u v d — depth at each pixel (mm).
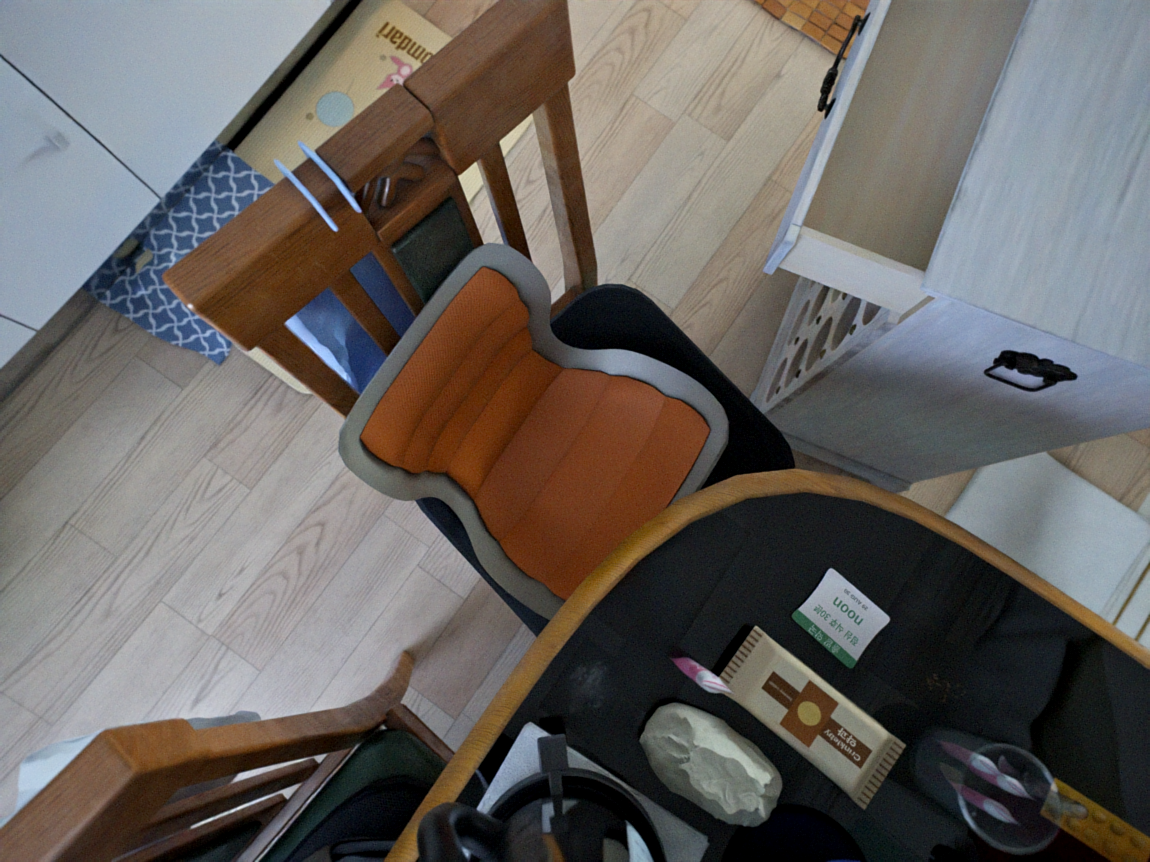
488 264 871
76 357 1558
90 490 1514
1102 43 840
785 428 1475
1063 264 797
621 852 626
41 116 1172
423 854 572
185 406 1548
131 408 1544
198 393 1553
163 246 1579
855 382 1124
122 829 607
